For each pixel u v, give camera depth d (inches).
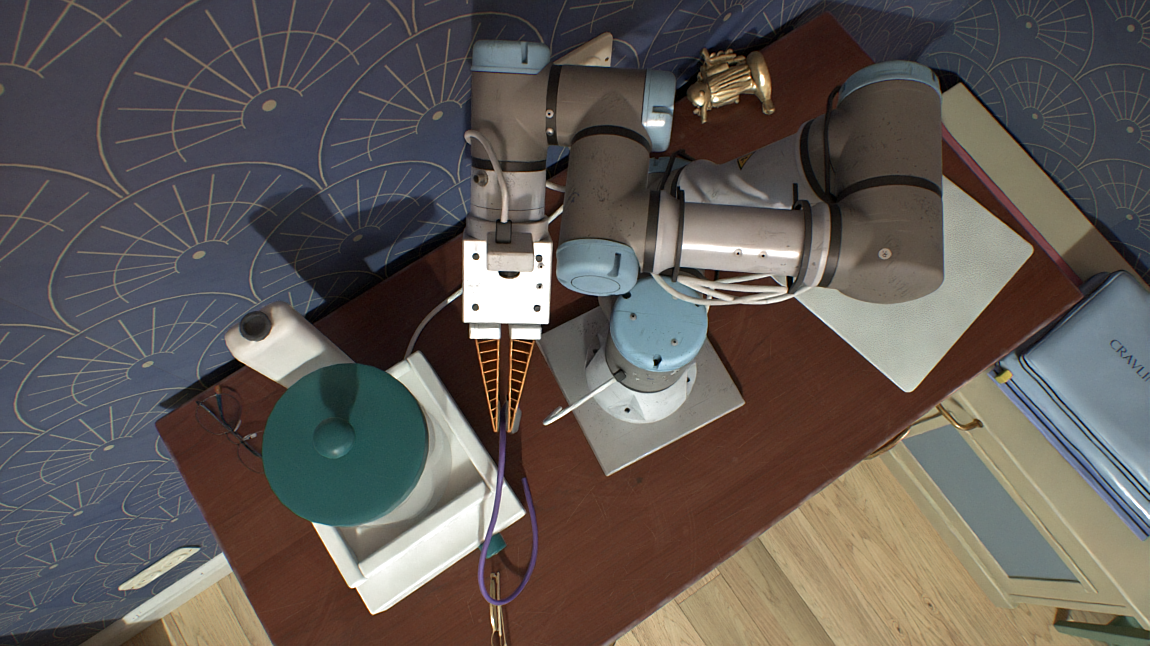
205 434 34.60
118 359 30.40
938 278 20.61
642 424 34.12
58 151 20.23
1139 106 51.10
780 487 34.04
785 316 36.13
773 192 24.77
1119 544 51.91
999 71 59.24
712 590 69.86
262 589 32.85
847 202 21.55
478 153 23.65
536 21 27.91
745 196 25.56
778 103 39.12
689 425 34.11
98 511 41.98
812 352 35.67
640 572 33.07
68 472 36.00
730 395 34.48
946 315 35.99
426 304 36.24
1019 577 63.12
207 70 20.91
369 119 26.97
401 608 32.66
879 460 72.99
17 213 21.17
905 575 70.23
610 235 21.18
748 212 21.47
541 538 33.44
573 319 35.41
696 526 33.59
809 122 23.83
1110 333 51.75
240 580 32.98
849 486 72.34
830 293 36.26
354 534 31.10
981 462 58.28
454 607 32.68
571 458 34.35
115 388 32.13
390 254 36.74
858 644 68.68
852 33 48.80
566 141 23.43
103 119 20.23
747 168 25.40
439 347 35.69
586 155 22.02
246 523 33.58
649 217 21.22
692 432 34.67
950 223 37.22
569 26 29.43
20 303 24.30
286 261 31.68
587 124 22.36
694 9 34.08
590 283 22.04
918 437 64.72
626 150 21.94
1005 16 56.05
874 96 21.75
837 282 21.39
